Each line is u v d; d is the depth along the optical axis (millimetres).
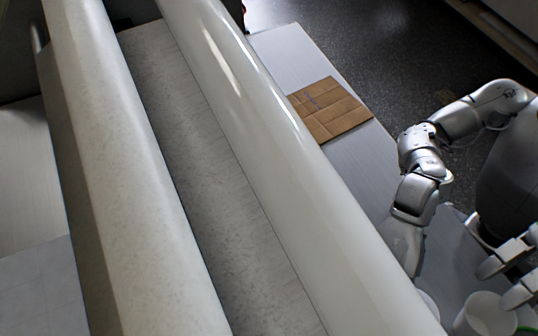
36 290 835
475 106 800
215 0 858
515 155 803
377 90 2414
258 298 608
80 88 619
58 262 868
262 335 579
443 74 2472
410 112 2310
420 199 626
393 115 2301
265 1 2943
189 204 704
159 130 800
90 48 664
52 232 909
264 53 1240
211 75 742
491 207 926
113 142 551
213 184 723
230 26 802
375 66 2529
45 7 772
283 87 1157
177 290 437
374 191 957
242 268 635
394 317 476
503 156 827
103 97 600
